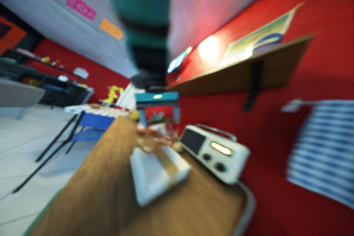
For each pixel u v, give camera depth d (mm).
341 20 246
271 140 233
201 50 996
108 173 129
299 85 245
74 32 1814
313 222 149
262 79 269
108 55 2359
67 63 2868
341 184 125
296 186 176
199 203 129
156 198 116
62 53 2763
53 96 1962
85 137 660
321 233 141
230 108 369
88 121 556
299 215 160
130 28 88
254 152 246
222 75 312
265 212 187
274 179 199
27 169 575
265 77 258
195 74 798
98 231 73
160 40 109
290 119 226
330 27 257
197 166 240
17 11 1736
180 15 903
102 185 110
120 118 518
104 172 129
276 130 235
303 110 217
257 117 282
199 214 113
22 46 2298
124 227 80
